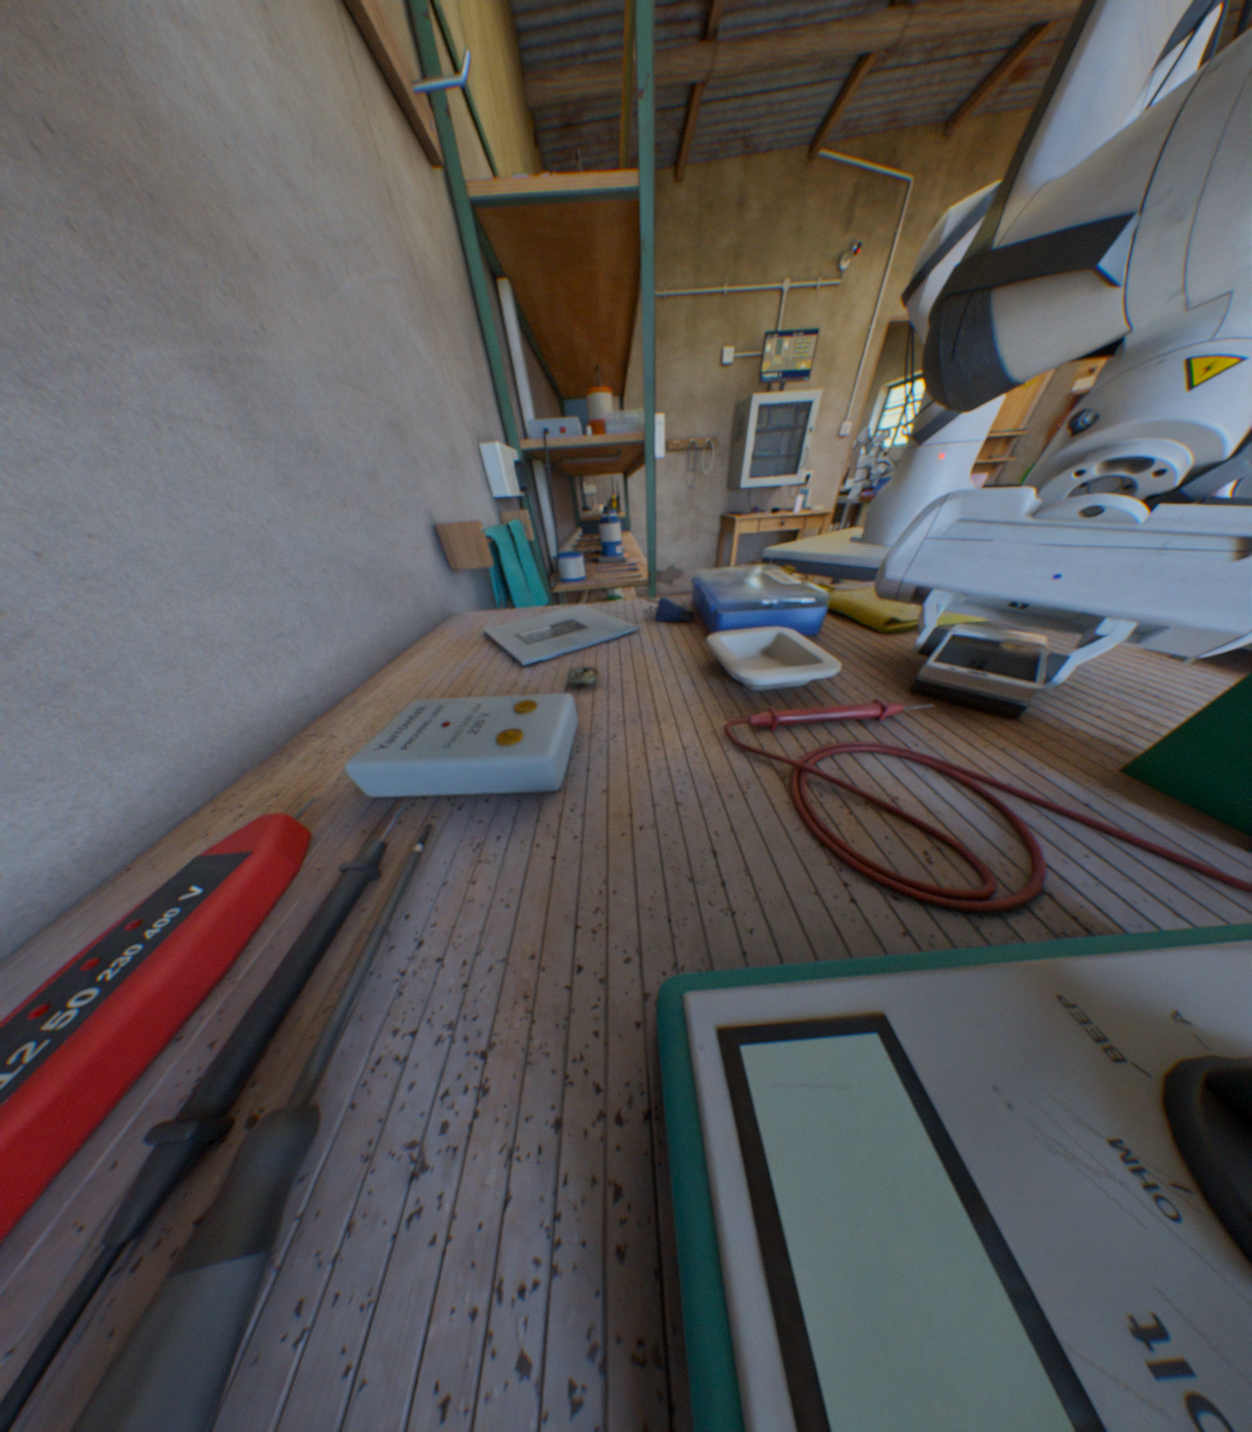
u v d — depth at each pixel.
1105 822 0.143
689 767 0.187
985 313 0.219
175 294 0.192
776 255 2.425
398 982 0.111
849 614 0.357
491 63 0.977
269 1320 0.065
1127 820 0.144
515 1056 0.094
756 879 0.132
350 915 0.130
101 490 0.159
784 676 0.223
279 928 0.127
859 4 1.536
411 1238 0.072
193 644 0.189
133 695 0.164
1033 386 2.941
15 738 0.132
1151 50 0.191
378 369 0.365
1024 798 0.155
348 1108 0.088
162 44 0.196
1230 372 0.177
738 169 2.192
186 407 0.194
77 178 0.159
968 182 2.277
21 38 0.146
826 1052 0.060
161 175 0.190
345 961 0.117
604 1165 0.078
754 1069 0.059
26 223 0.143
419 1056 0.095
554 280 0.845
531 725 0.181
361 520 0.322
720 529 3.554
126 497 0.167
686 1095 0.059
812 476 3.301
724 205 2.277
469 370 0.624
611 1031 0.097
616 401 2.868
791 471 3.128
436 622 0.441
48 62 0.153
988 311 0.218
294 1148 0.076
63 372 0.150
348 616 0.298
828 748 0.189
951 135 2.161
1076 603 0.208
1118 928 0.111
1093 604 0.204
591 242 0.727
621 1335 0.062
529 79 1.527
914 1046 0.061
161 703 0.174
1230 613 0.176
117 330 0.168
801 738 0.202
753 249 2.402
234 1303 0.061
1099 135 0.203
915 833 0.144
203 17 0.220
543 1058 0.093
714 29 1.482
